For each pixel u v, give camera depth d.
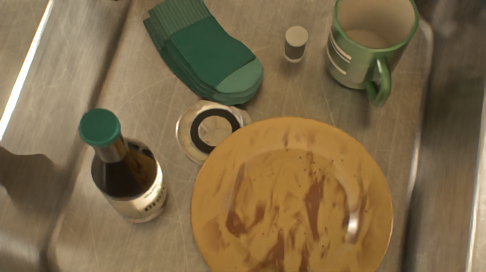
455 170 0.539
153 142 0.674
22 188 0.559
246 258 0.619
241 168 0.652
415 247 0.598
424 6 0.707
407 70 0.700
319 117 0.681
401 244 0.630
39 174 0.587
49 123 0.587
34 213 0.592
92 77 0.666
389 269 0.623
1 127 0.509
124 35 0.720
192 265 0.627
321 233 0.632
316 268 0.617
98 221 0.644
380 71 0.608
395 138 0.672
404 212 0.643
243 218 0.639
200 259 0.629
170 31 0.687
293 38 0.671
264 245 0.628
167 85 0.698
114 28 0.700
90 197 0.653
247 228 0.635
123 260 0.630
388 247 0.630
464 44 0.600
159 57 0.710
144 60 0.709
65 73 0.601
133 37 0.720
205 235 0.621
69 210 0.649
